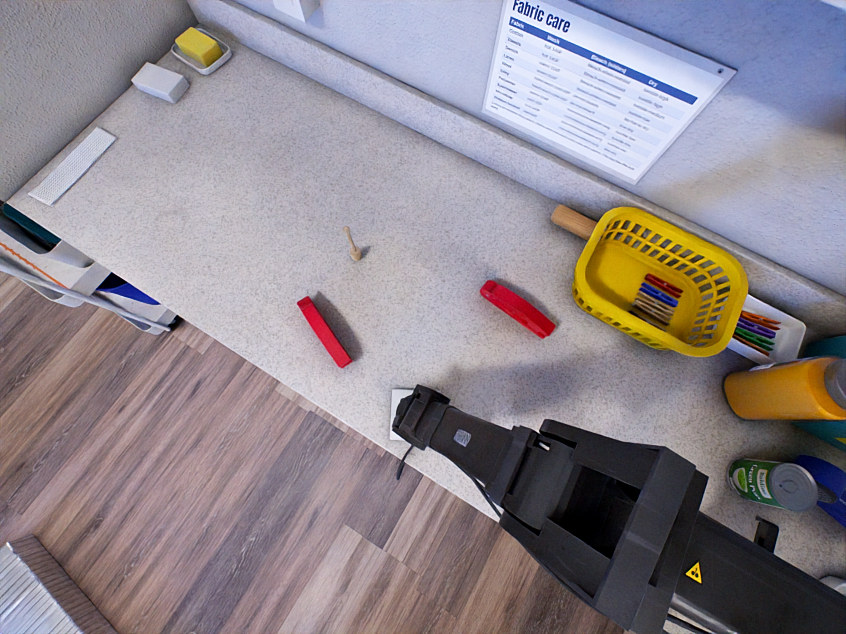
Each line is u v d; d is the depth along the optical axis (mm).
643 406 629
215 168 755
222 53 834
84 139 770
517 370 644
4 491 1407
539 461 251
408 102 726
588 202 698
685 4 402
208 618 1300
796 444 615
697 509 182
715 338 583
